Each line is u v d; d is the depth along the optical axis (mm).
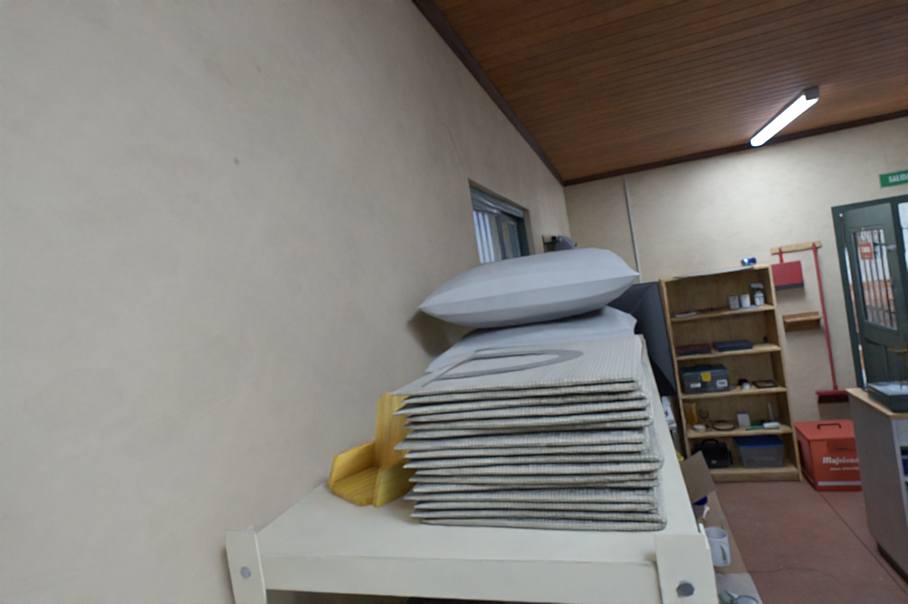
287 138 675
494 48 1712
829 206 4066
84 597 359
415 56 1226
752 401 4320
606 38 1771
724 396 4384
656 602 347
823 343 4140
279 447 574
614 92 2372
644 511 387
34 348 352
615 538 382
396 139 1036
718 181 4299
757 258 4247
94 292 397
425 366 1010
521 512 421
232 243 550
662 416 644
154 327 444
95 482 377
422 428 447
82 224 396
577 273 840
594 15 1589
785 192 4153
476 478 429
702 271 4343
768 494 3844
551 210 3524
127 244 430
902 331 3352
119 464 396
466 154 1550
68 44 406
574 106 2491
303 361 639
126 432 406
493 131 1997
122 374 409
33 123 372
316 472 631
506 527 425
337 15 864
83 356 382
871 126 3948
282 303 617
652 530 381
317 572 431
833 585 2777
